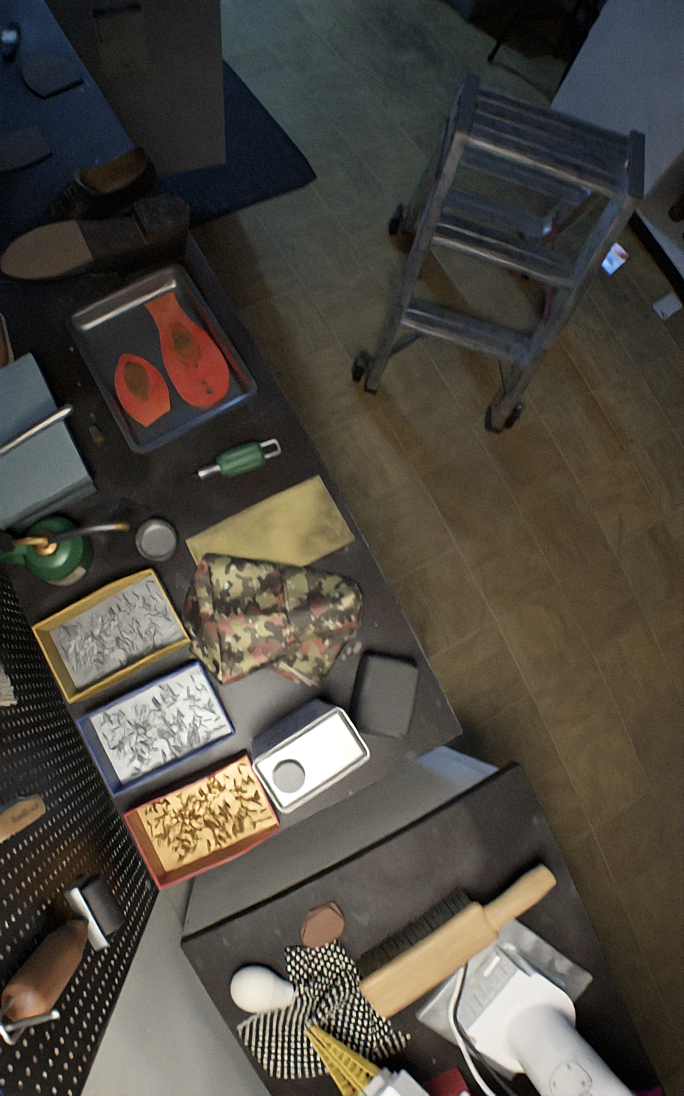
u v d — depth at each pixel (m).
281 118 1.841
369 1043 0.642
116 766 0.698
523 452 1.686
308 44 1.905
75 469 0.695
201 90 1.364
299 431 0.785
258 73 1.874
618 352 1.746
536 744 1.575
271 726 0.732
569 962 0.686
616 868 1.529
